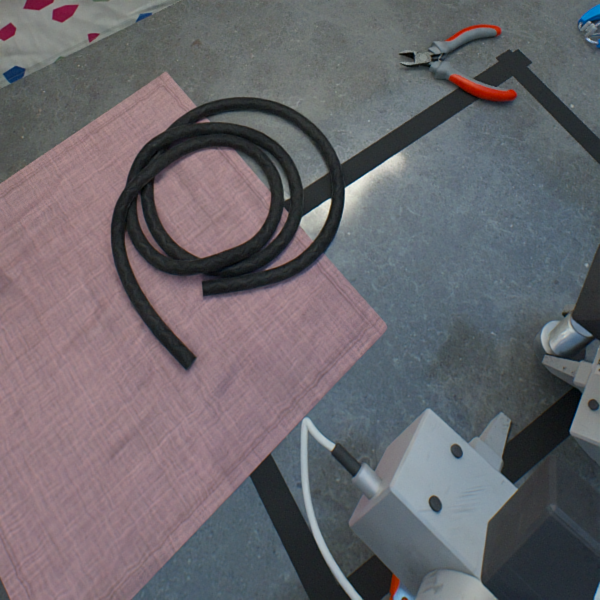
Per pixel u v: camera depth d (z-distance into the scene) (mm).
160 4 658
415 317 494
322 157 570
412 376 471
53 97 608
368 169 563
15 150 577
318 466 440
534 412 457
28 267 516
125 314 496
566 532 219
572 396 462
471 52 633
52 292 506
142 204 536
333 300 501
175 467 439
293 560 411
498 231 531
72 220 538
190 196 550
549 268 514
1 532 420
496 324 491
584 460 441
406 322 492
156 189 554
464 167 564
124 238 520
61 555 413
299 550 414
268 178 550
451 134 582
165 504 428
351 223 536
